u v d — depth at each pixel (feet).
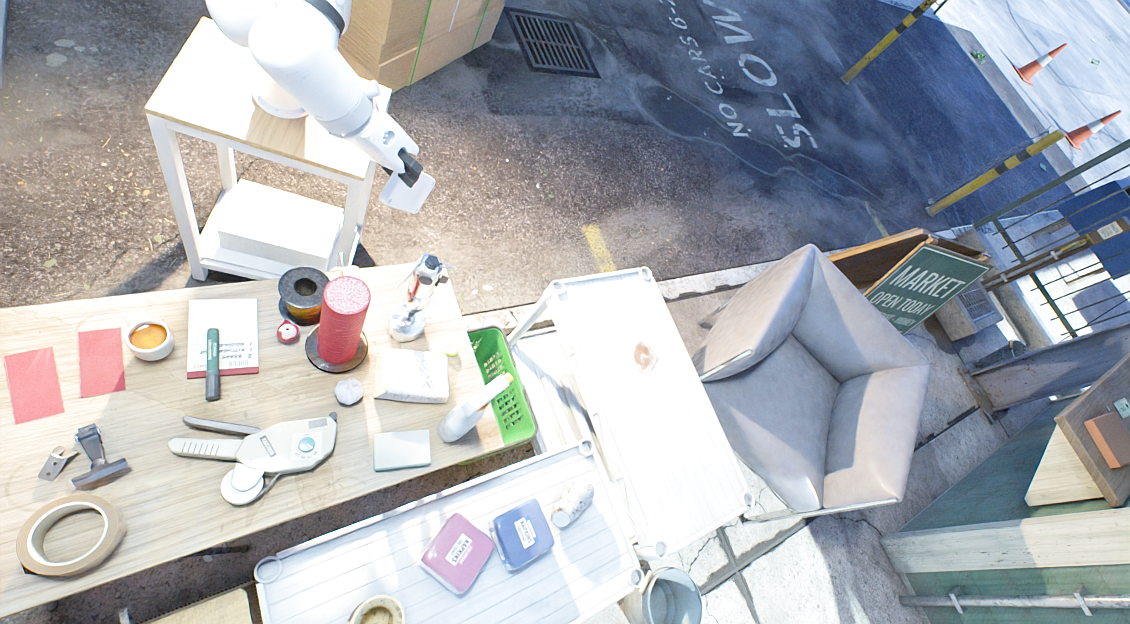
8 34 5.657
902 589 8.063
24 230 4.964
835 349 6.757
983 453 10.681
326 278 3.335
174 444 2.756
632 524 4.745
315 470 3.087
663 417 5.253
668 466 5.029
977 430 10.950
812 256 6.622
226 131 3.701
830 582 7.493
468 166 7.781
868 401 6.333
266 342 3.266
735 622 6.550
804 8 17.165
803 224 11.346
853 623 7.365
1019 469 8.957
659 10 12.583
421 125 7.712
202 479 2.829
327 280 3.333
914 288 7.855
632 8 12.035
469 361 3.828
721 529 7.047
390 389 3.328
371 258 6.444
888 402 6.236
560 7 10.712
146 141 5.828
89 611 4.090
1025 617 6.845
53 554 2.457
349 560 3.724
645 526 4.604
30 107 5.445
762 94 13.130
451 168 7.619
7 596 2.337
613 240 8.491
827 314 6.680
